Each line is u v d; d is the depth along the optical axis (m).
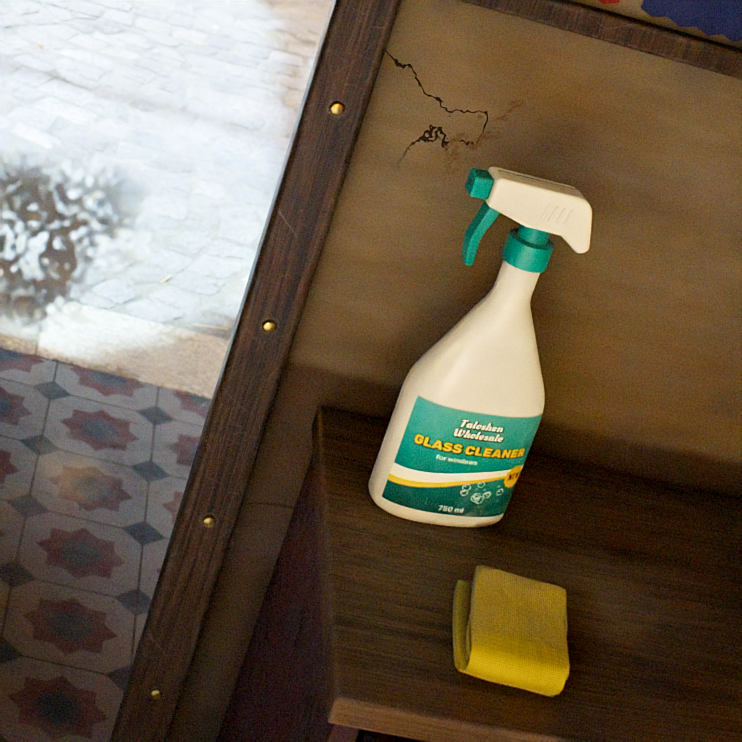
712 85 1.339
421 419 1.261
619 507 1.398
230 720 1.487
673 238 1.383
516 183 1.212
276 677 1.330
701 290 1.401
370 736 1.088
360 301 1.389
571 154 1.353
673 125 1.349
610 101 1.339
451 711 1.092
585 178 1.361
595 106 1.340
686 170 1.363
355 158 1.346
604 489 1.419
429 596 1.207
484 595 1.181
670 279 1.396
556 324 1.405
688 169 1.362
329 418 1.400
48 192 1.328
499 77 1.328
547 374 1.421
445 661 1.140
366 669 1.109
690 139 1.354
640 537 1.363
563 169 1.357
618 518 1.381
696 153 1.358
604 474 1.443
